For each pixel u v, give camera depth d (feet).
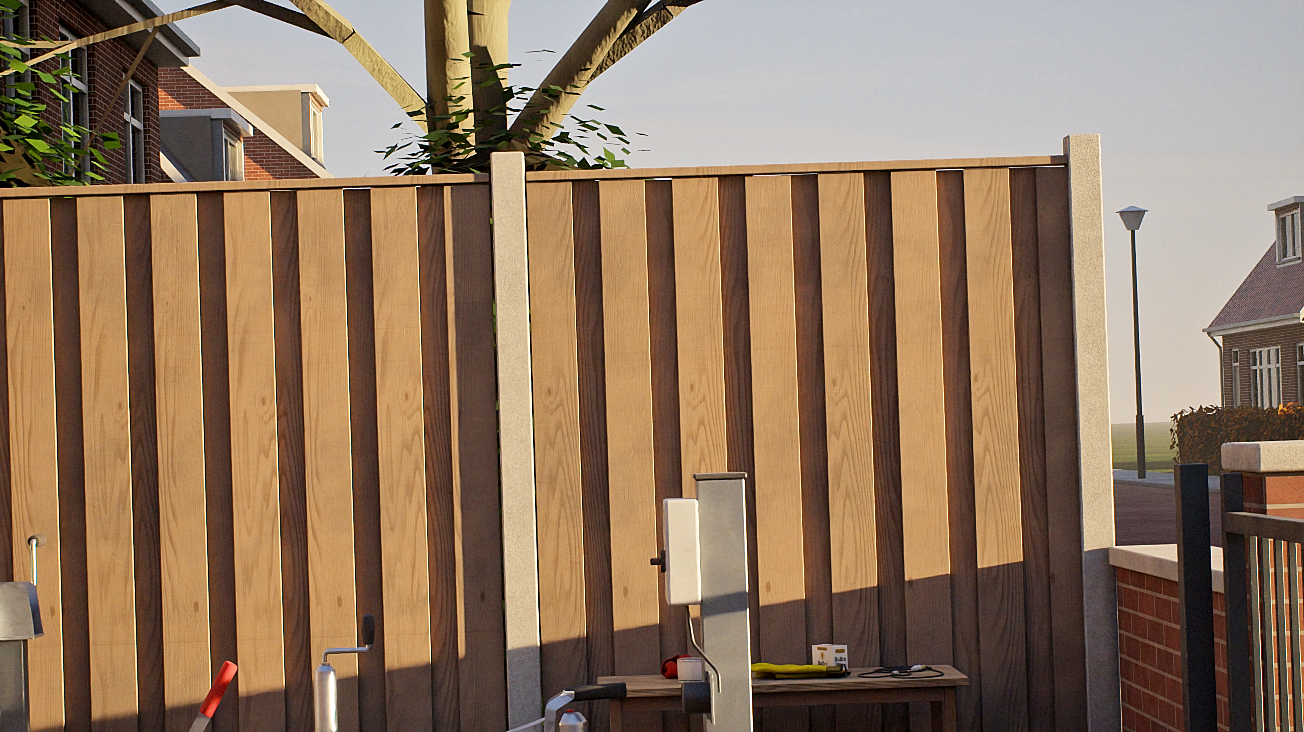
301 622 25.869
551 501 25.874
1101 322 25.928
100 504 25.800
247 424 25.839
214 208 25.934
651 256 25.997
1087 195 25.950
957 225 26.054
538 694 25.763
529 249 25.919
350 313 25.936
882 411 26.006
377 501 25.905
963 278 26.045
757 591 25.950
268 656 25.798
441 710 25.875
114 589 25.786
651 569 25.878
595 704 25.902
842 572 25.909
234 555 25.813
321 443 25.848
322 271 25.881
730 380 25.986
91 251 25.846
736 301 26.002
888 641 25.962
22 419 25.803
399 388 25.871
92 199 25.856
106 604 25.782
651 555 25.881
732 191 26.023
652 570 25.878
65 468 25.860
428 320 25.948
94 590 25.782
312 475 25.840
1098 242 25.942
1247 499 19.969
